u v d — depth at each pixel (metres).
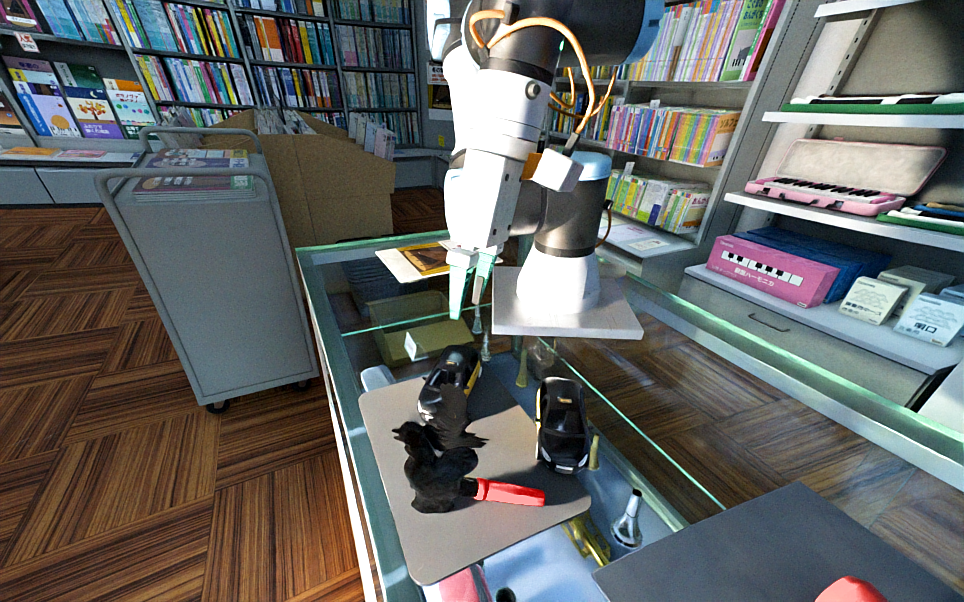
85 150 4.018
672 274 2.487
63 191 3.846
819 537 0.360
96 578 1.292
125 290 2.701
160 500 1.477
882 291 1.735
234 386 1.721
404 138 4.960
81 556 1.345
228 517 1.415
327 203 2.436
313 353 1.783
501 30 0.332
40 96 3.857
